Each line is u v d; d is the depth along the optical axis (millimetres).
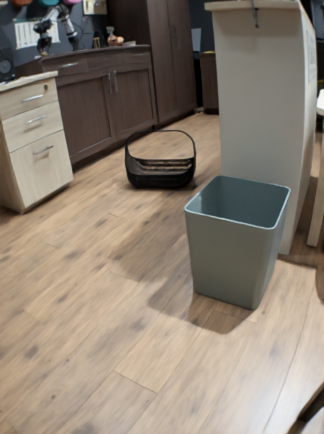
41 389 657
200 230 799
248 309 865
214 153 2097
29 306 948
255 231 702
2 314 911
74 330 852
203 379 674
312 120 1194
